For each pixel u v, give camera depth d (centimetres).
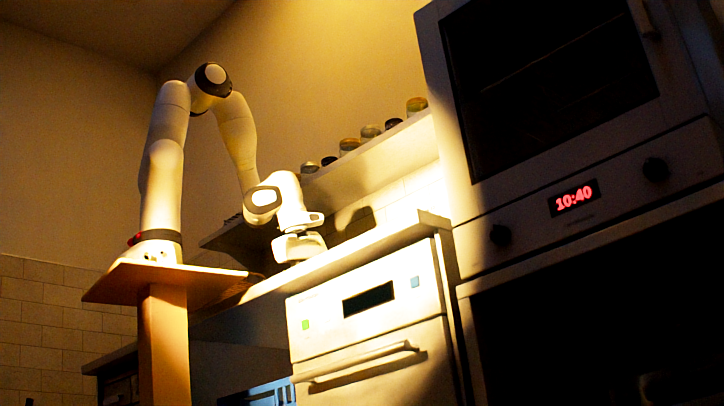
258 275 261.8
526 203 140.2
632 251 131.4
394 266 156.8
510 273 138.3
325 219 271.7
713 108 123.4
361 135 243.7
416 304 150.1
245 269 301.0
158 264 167.7
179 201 192.8
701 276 158.7
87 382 306.0
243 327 208.9
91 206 341.8
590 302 165.0
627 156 126.7
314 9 306.9
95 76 371.1
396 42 265.4
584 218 130.4
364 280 162.3
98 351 315.9
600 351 178.3
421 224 150.1
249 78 331.3
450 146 157.2
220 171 331.6
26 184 319.4
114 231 346.6
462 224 151.7
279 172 213.3
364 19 281.4
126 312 334.5
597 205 129.1
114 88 377.9
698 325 124.8
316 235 216.9
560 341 173.9
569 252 130.2
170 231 185.7
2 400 274.1
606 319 184.4
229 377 220.2
